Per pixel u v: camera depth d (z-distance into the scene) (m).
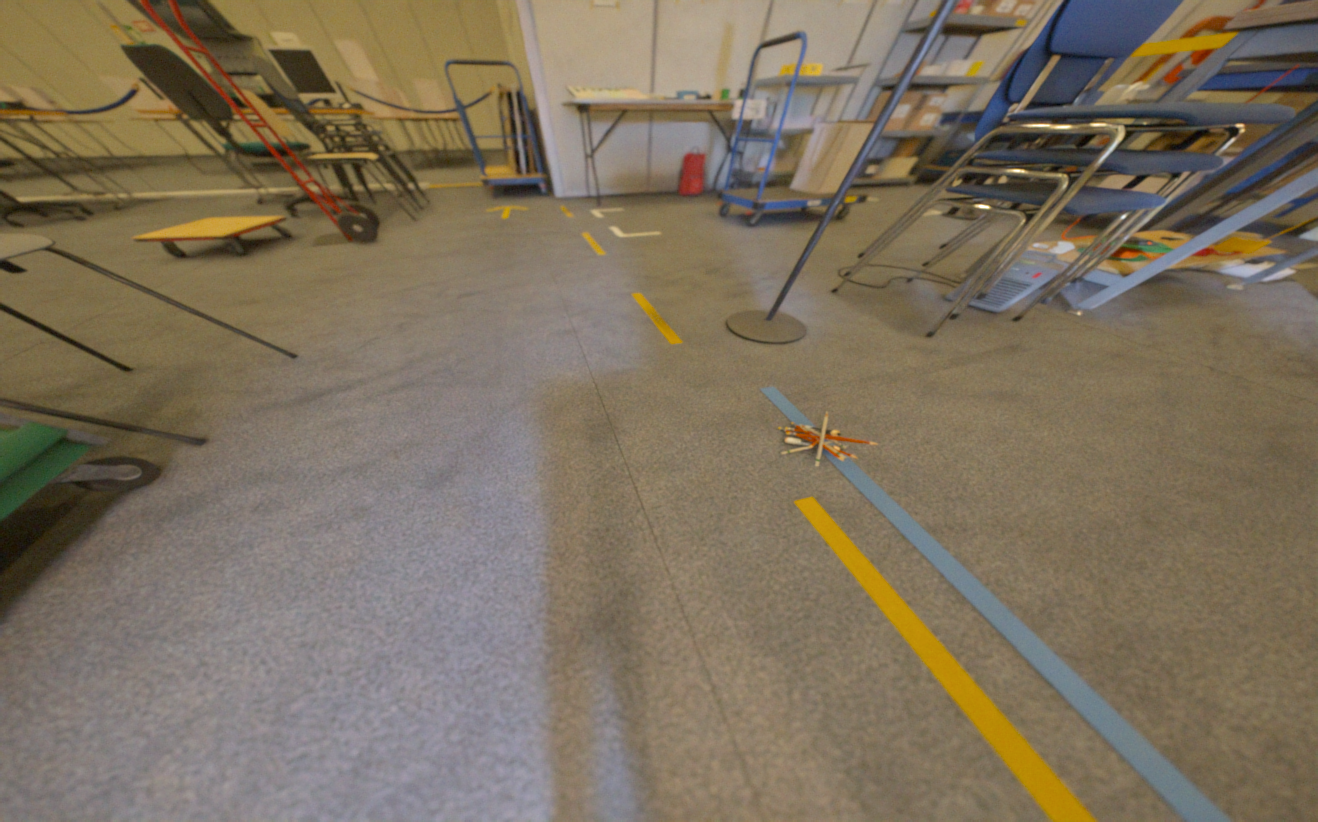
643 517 0.565
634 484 0.620
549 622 0.446
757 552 0.518
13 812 0.325
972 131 3.443
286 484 0.621
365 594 0.474
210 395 0.828
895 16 2.465
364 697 0.389
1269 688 0.391
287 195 3.078
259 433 0.724
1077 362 0.919
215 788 0.336
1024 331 1.057
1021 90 0.745
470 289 1.353
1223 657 0.413
